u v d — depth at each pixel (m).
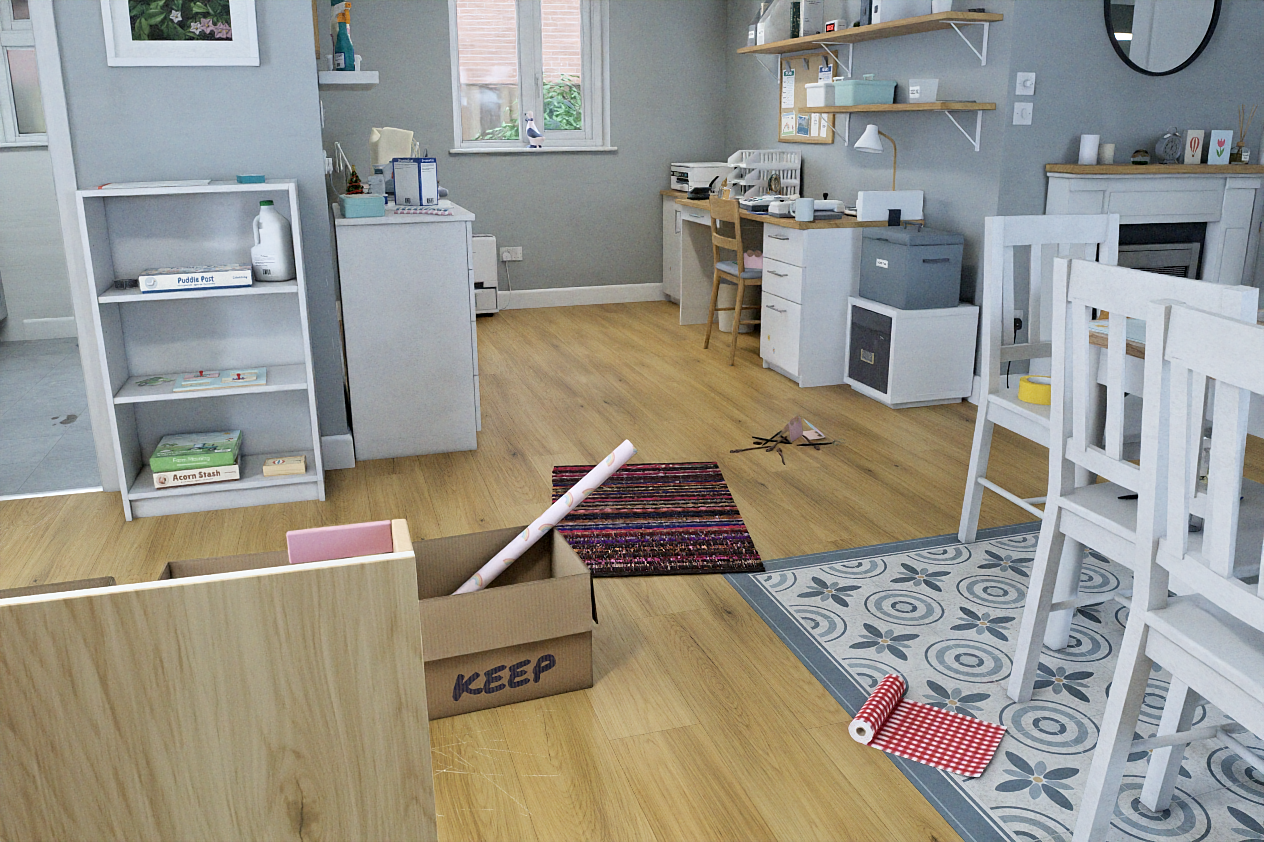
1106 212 3.955
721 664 2.185
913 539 2.831
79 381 4.695
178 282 2.874
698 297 5.888
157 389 2.987
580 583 2.011
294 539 0.616
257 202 3.119
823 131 5.254
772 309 4.574
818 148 5.351
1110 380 1.710
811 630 2.326
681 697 2.059
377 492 3.230
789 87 5.583
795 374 4.482
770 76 5.830
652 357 5.085
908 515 3.010
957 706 2.011
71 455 3.613
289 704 0.584
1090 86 3.937
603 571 2.630
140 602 0.541
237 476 3.077
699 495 3.167
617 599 2.491
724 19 6.353
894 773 1.806
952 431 3.830
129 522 2.988
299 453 3.345
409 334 3.465
